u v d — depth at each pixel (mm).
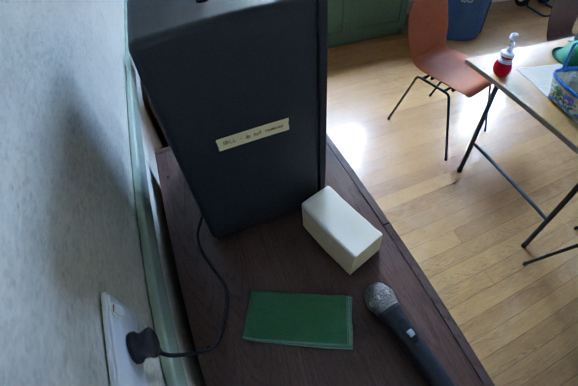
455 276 1488
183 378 451
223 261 663
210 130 473
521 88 1176
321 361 536
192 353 454
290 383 518
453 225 1654
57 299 255
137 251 528
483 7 2557
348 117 2208
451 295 1435
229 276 642
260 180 596
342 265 625
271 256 663
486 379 492
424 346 503
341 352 543
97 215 410
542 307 1351
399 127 2120
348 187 753
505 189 1766
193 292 626
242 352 554
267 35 394
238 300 612
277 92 466
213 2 387
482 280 1462
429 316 566
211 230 657
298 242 677
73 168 378
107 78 682
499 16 3163
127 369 310
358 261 596
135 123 767
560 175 1799
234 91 439
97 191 437
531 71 1246
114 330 318
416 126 2118
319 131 560
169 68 379
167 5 399
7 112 260
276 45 409
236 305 606
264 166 572
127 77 896
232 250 677
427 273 1511
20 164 262
